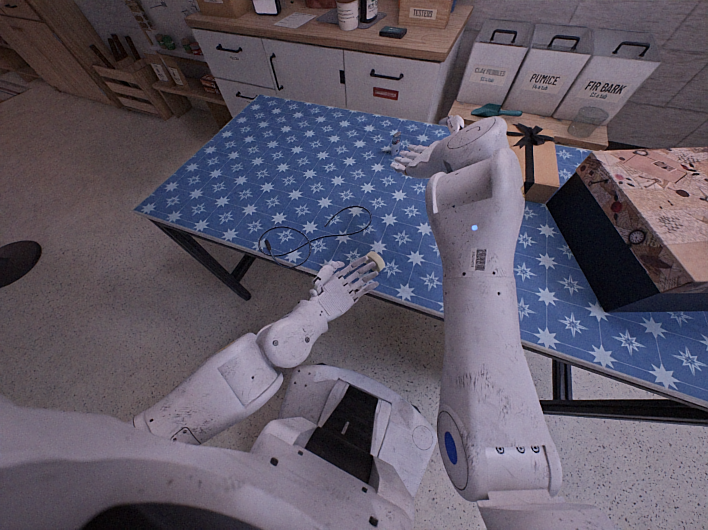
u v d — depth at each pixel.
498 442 0.227
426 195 0.308
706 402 0.453
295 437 0.292
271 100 1.066
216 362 0.314
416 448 0.748
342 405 0.643
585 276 0.586
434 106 1.231
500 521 0.188
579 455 1.020
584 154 0.808
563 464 1.007
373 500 0.219
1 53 2.788
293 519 0.108
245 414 0.317
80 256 1.643
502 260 0.258
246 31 1.182
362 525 0.135
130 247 1.665
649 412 0.635
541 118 1.173
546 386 1.150
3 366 1.297
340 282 0.502
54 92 2.856
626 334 0.518
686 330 0.518
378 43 1.006
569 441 1.044
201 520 0.084
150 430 0.268
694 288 0.419
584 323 0.533
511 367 0.242
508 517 0.184
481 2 1.165
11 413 0.070
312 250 0.658
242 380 0.328
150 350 1.308
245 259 1.323
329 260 0.640
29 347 1.343
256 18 1.214
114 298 1.474
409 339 1.283
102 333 1.366
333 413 0.563
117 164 2.131
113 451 0.079
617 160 0.543
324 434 0.408
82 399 1.201
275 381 0.349
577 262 0.607
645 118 1.255
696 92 1.121
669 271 0.426
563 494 0.962
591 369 0.531
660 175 0.515
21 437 0.062
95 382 1.238
